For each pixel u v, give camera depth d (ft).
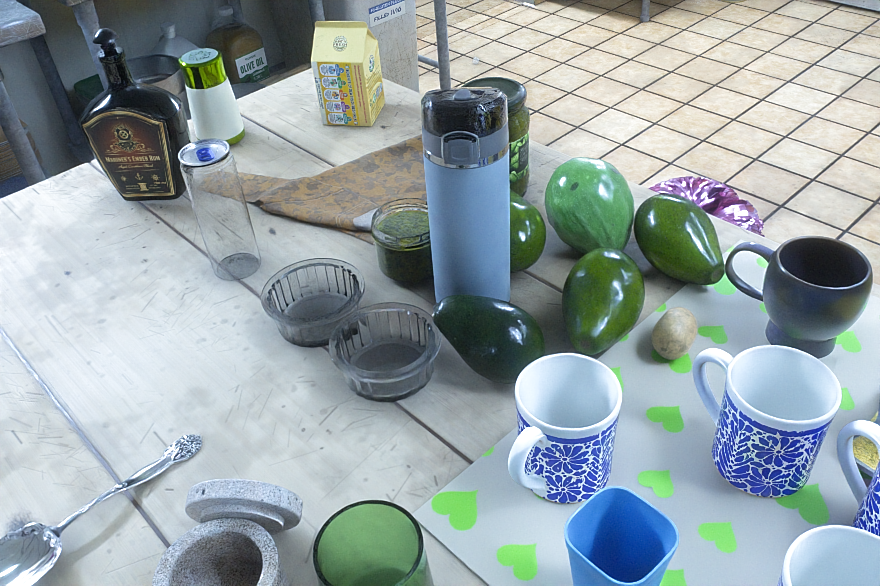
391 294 2.899
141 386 2.620
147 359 2.720
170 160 3.365
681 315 2.457
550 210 2.897
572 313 2.507
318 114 4.058
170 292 2.999
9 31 5.292
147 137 3.291
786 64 10.425
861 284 2.277
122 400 2.576
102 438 2.455
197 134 3.839
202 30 8.938
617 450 2.268
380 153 3.624
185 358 2.710
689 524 2.067
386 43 8.476
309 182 3.477
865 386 2.388
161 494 2.274
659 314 2.698
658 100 9.897
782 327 2.438
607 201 2.794
